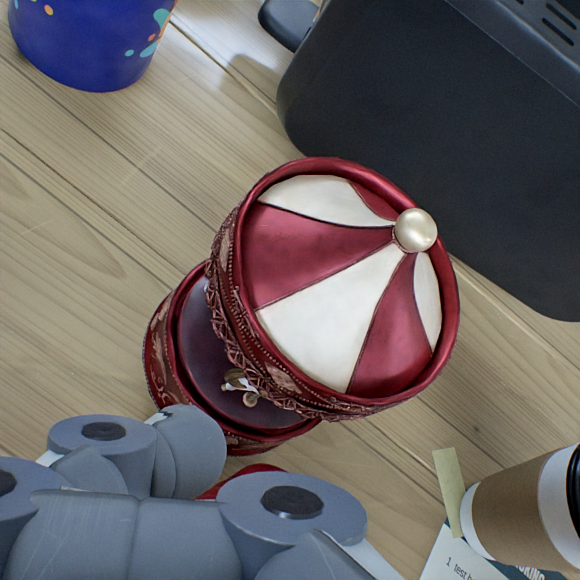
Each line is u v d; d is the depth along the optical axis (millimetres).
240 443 326
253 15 464
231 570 70
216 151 410
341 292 242
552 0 319
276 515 75
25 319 324
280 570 67
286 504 76
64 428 118
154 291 360
